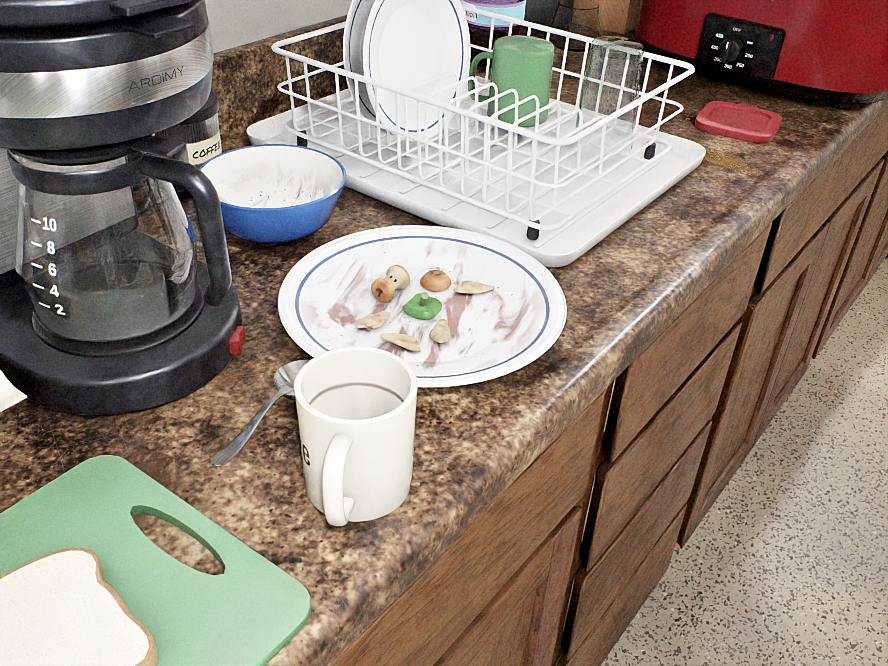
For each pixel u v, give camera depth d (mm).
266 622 522
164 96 558
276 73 1151
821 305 1898
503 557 787
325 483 529
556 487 833
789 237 1272
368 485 578
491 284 847
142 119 554
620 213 993
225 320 715
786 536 1813
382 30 984
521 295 824
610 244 937
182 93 572
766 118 1243
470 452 661
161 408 687
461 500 626
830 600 1685
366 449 557
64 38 503
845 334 2435
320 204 859
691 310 982
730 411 1443
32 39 498
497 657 930
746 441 1754
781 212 1192
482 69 1378
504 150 1121
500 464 659
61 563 534
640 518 1199
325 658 538
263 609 529
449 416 696
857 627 1637
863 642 1610
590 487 1006
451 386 727
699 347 1084
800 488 1930
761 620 1639
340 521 550
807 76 1263
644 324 820
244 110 1132
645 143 1158
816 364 2313
